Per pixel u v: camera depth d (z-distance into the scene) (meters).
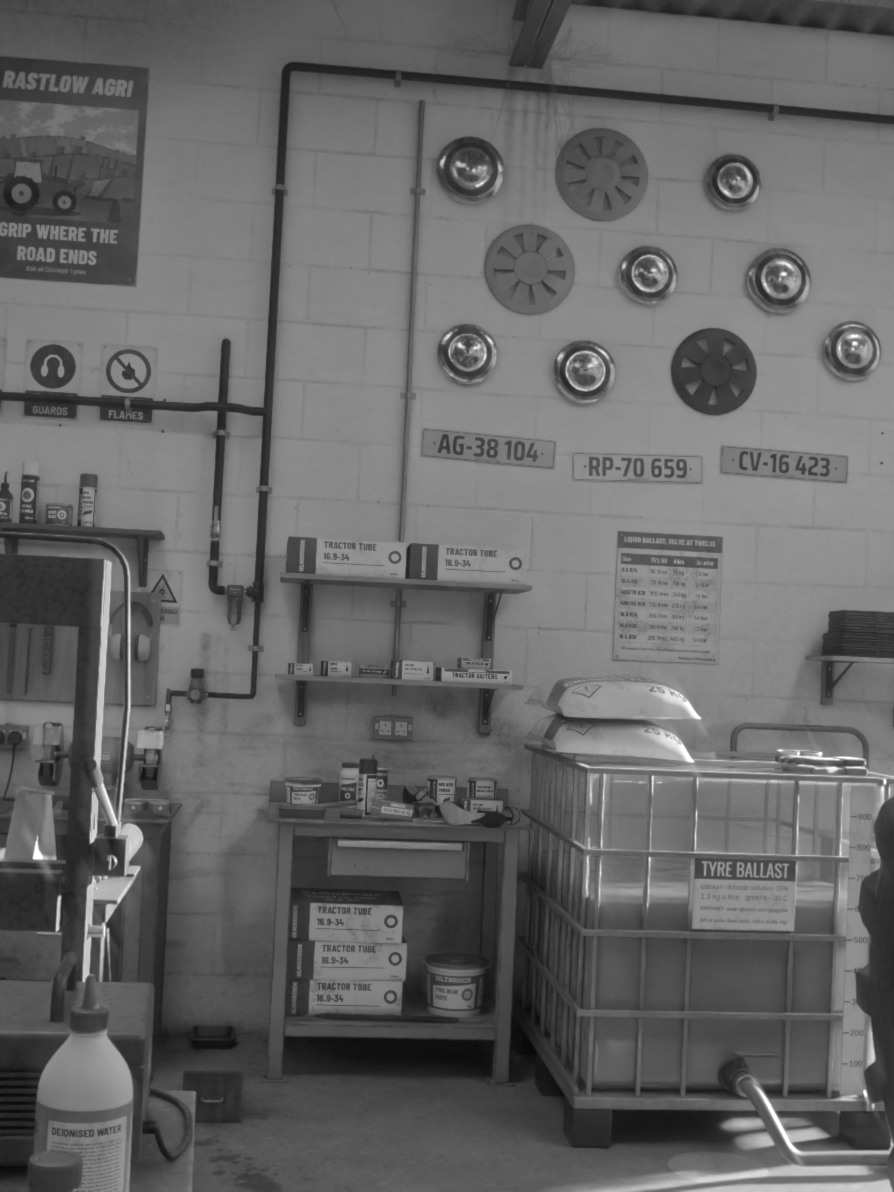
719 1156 4.406
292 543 5.284
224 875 5.579
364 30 5.779
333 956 5.120
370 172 5.757
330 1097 4.835
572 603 5.770
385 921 5.141
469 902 5.676
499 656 5.729
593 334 5.826
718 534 5.846
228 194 5.692
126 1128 1.321
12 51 5.626
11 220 5.594
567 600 5.768
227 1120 4.519
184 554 5.615
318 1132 4.469
